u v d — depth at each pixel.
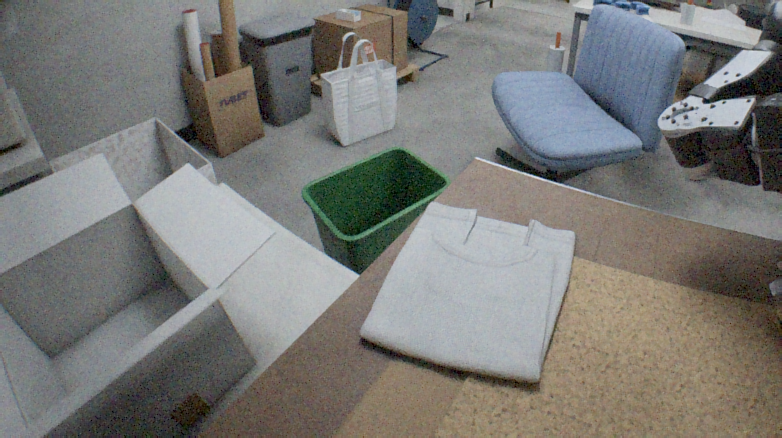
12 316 0.290
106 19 1.233
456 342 0.306
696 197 1.981
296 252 0.724
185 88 1.665
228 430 0.188
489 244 0.444
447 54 3.619
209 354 0.390
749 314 0.359
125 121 1.382
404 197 1.338
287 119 2.126
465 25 4.607
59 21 1.034
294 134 2.047
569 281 0.401
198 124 1.715
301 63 2.136
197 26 1.612
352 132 2.050
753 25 2.622
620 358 0.312
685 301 0.380
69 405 0.182
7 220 0.322
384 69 2.276
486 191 0.543
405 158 1.279
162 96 1.569
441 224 0.461
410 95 2.741
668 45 1.507
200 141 1.771
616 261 0.440
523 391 0.274
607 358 0.312
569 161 1.388
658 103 1.539
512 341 0.312
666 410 0.261
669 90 1.522
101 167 0.480
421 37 3.308
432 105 2.646
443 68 3.290
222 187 0.844
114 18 1.268
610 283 0.402
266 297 0.600
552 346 0.321
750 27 2.651
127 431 0.262
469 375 0.283
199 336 0.377
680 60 1.491
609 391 0.279
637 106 1.661
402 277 0.364
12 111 0.446
